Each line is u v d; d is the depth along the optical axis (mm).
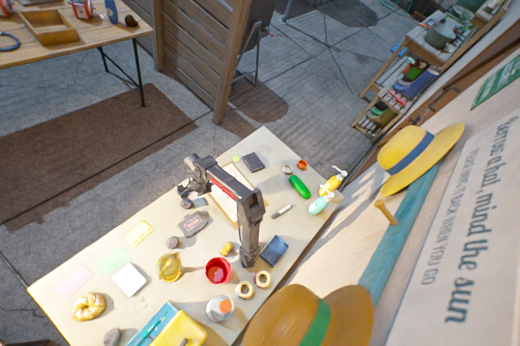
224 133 2414
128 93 2333
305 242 1251
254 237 925
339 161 2666
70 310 870
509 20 1913
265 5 2064
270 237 1212
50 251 1553
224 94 2133
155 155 2087
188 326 751
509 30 1658
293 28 3847
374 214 891
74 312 848
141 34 1701
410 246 525
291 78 3174
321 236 1359
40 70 2189
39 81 2132
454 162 675
